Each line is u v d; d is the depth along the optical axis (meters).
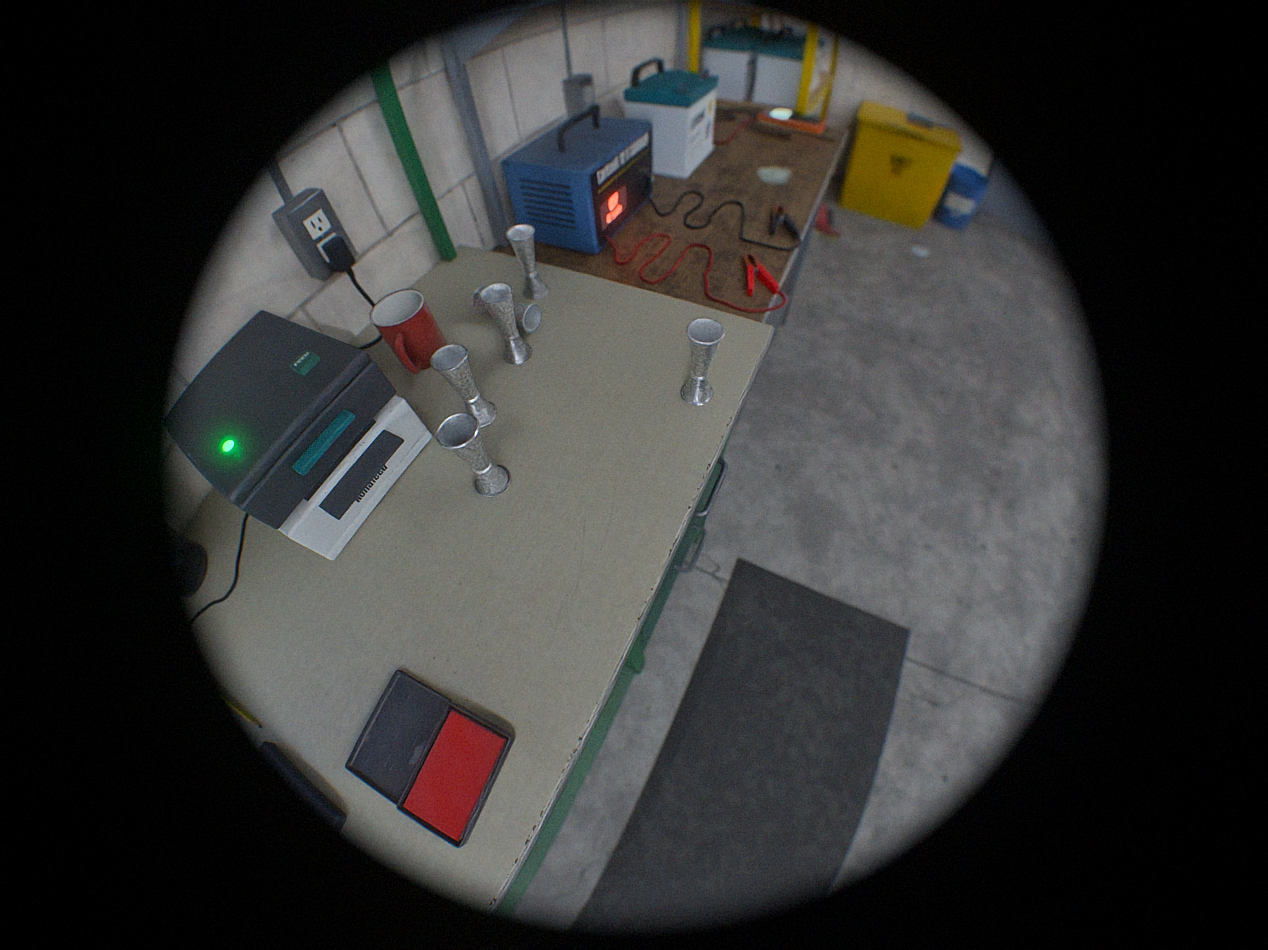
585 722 0.376
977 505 1.438
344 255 0.550
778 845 0.952
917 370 1.789
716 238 0.878
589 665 0.403
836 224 2.435
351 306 0.659
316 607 0.438
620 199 0.835
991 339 1.889
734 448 1.610
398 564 0.463
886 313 1.991
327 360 0.409
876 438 1.608
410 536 0.481
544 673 0.400
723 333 0.476
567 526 0.481
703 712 1.140
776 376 1.793
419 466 0.532
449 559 0.465
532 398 0.583
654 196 0.988
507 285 0.542
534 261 0.652
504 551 0.468
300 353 0.418
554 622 0.426
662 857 0.953
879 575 1.330
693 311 0.665
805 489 1.506
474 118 0.673
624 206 0.861
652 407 0.567
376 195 0.615
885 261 2.226
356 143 0.541
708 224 0.904
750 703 1.146
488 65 0.676
